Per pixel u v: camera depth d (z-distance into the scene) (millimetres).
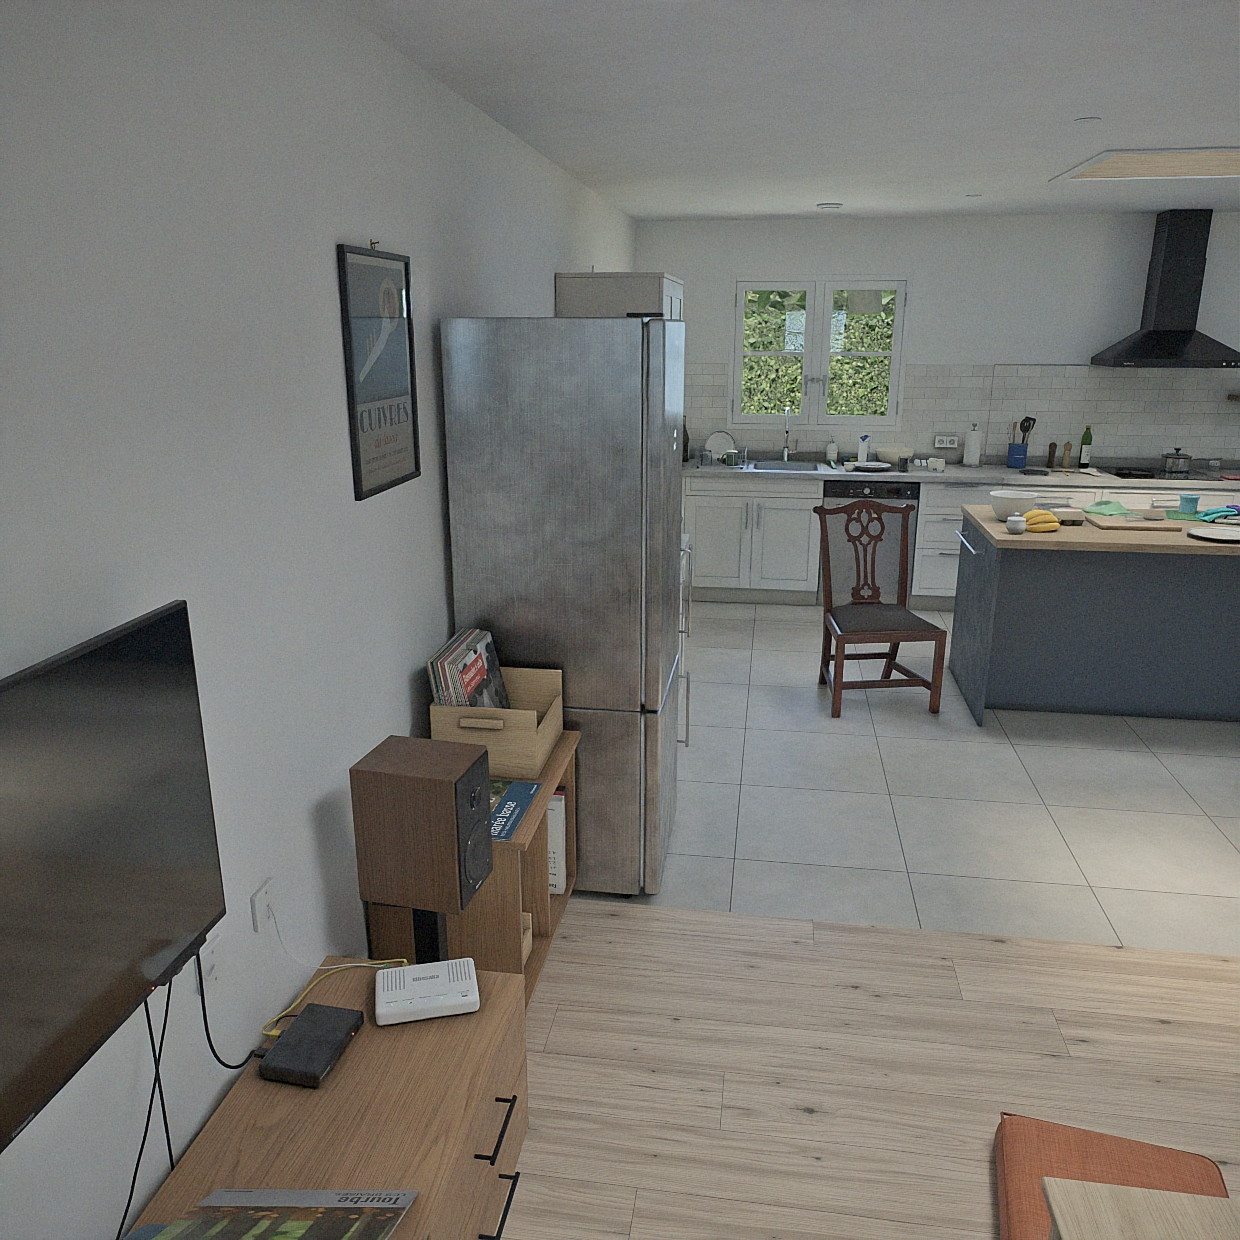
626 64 2658
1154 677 4745
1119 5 2168
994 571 4486
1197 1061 2563
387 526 2591
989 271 6462
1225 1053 2591
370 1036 1900
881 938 3076
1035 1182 2065
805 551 6559
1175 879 3403
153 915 1489
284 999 2131
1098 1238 1542
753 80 2833
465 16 2243
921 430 6798
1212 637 4653
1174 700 4761
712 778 4161
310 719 2197
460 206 3065
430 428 2883
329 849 2324
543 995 2816
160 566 1632
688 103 3128
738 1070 2532
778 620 6380
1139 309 6389
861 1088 2473
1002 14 2230
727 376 6895
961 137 3699
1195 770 4234
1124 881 3390
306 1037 1848
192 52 1659
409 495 2739
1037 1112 2397
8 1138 1216
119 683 1388
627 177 4703
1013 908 3234
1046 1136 2186
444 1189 1581
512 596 3023
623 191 5198
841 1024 2699
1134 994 2819
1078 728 4674
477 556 3004
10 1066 1214
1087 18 2260
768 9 2194
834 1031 2672
